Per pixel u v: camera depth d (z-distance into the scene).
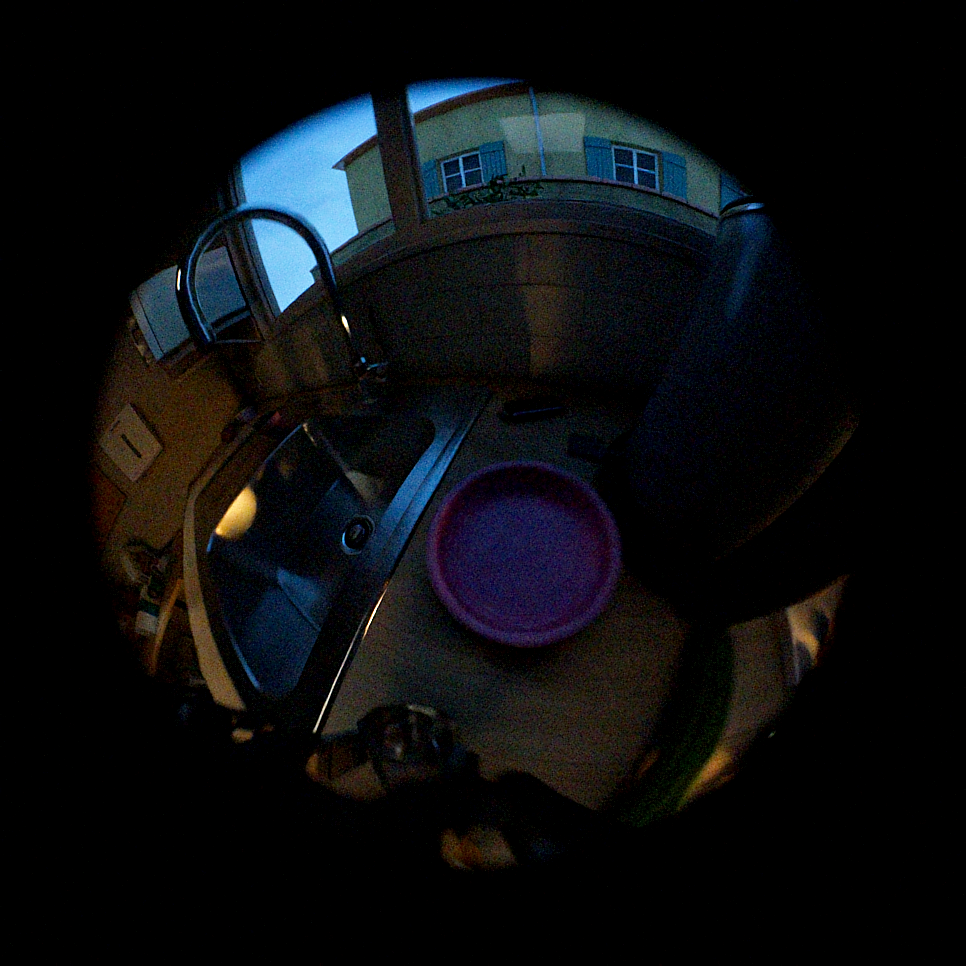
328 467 0.419
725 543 0.054
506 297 0.216
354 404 0.332
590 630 0.094
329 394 0.413
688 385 0.064
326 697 0.066
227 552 0.183
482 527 0.143
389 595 0.123
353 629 0.102
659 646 0.073
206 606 0.084
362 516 0.370
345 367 0.403
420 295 0.241
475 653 0.095
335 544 0.333
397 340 0.318
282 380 0.526
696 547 0.056
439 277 0.213
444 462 0.197
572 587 0.107
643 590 0.101
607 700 0.061
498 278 0.197
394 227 0.178
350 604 0.116
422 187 0.116
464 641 0.101
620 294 0.157
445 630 0.106
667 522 0.086
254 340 0.363
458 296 0.232
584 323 0.207
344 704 0.067
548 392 0.276
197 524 0.180
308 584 0.277
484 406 0.261
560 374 0.280
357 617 0.108
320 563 0.307
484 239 0.157
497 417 0.243
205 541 0.152
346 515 0.377
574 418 0.229
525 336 0.254
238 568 0.192
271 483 0.285
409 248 0.177
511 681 0.082
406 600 0.120
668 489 0.084
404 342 0.318
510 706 0.071
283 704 0.052
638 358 0.207
